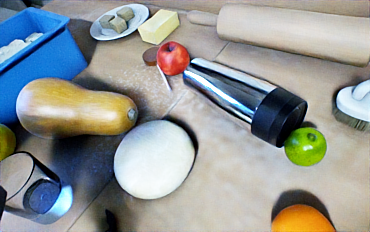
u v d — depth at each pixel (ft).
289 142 1.043
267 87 1.131
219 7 2.083
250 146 1.250
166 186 1.115
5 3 3.413
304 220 0.836
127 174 1.157
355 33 1.269
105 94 1.383
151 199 1.188
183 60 1.643
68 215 1.232
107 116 1.315
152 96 1.666
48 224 1.224
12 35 2.123
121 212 1.180
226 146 1.281
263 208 1.046
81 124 1.360
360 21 1.282
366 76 1.365
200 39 1.974
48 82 1.384
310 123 1.257
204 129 1.384
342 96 1.149
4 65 1.541
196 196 1.146
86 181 1.341
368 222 0.928
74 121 1.356
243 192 1.109
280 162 1.160
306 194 1.042
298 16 1.438
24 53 1.605
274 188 1.089
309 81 1.436
